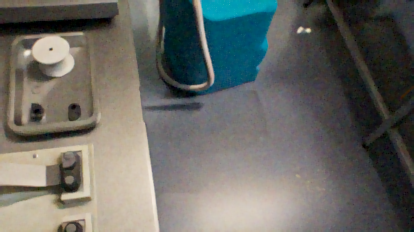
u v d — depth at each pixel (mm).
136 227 640
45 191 645
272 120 1816
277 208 1605
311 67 2006
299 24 2150
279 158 1721
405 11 2314
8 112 681
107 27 843
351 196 1673
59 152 682
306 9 2216
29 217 621
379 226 1622
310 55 2046
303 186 1669
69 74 769
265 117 1819
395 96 1980
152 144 1678
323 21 2185
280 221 1579
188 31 1454
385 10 2297
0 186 640
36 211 627
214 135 1737
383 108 1637
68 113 710
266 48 1683
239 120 1793
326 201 1648
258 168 1684
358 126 1860
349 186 1696
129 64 801
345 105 1912
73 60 781
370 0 2324
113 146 707
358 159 1769
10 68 726
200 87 1696
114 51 813
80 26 835
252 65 1758
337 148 1784
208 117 1780
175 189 1590
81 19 845
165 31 1845
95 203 646
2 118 707
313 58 2039
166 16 1645
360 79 2007
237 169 1670
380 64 2077
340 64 2041
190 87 1742
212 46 1502
